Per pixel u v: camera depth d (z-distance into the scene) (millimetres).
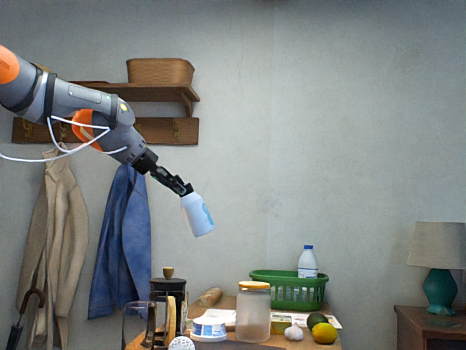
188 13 2239
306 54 2126
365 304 1972
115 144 1274
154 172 1335
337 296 1993
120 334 2124
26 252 2126
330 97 2088
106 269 2084
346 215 2023
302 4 2154
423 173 1991
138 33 2269
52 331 2100
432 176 1984
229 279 2073
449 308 1737
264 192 2090
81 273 2185
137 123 2199
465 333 1456
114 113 1225
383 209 2001
